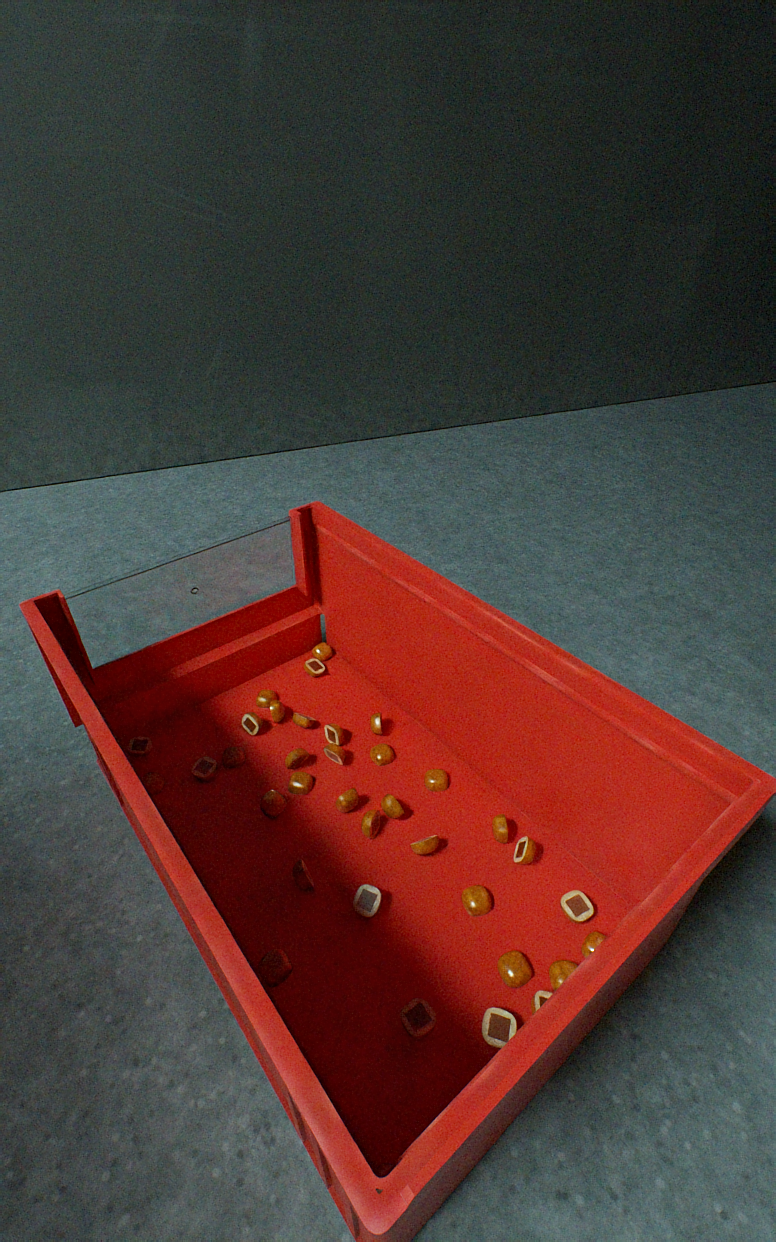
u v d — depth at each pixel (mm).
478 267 1234
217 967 426
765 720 673
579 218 1246
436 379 1341
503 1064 251
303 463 1268
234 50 927
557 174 1184
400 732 657
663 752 406
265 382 1221
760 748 641
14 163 916
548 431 1399
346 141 1039
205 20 898
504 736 548
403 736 652
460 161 1115
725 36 1145
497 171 1145
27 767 634
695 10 1104
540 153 1152
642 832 456
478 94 1065
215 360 1167
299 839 554
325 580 710
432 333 1279
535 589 884
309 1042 426
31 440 1138
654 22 1093
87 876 535
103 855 551
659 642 784
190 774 615
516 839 551
